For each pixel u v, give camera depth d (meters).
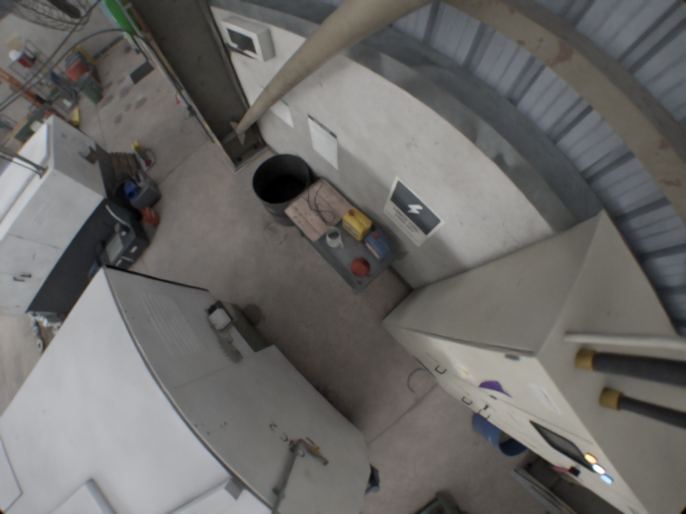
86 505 0.475
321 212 2.041
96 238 2.261
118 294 0.806
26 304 1.626
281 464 0.877
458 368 0.960
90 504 0.480
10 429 0.558
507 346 0.465
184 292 1.478
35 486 0.490
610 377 0.315
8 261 1.244
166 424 0.667
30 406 0.611
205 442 0.660
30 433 0.570
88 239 2.147
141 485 0.576
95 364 0.707
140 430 0.649
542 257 0.615
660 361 0.167
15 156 0.966
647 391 0.294
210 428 0.743
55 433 0.592
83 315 0.759
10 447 0.528
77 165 1.679
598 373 0.320
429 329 1.063
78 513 0.456
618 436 0.275
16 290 1.441
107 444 0.613
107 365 0.711
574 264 0.428
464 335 0.715
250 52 1.142
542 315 0.426
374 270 1.925
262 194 2.554
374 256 1.880
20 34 2.410
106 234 2.384
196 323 1.339
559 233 0.601
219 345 1.398
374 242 1.740
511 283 0.699
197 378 0.944
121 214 2.431
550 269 0.524
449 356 0.942
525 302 0.535
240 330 2.218
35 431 0.578
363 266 1.844
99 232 2.257
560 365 0.333
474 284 1.035
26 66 2.413
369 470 1.446
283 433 1.147
